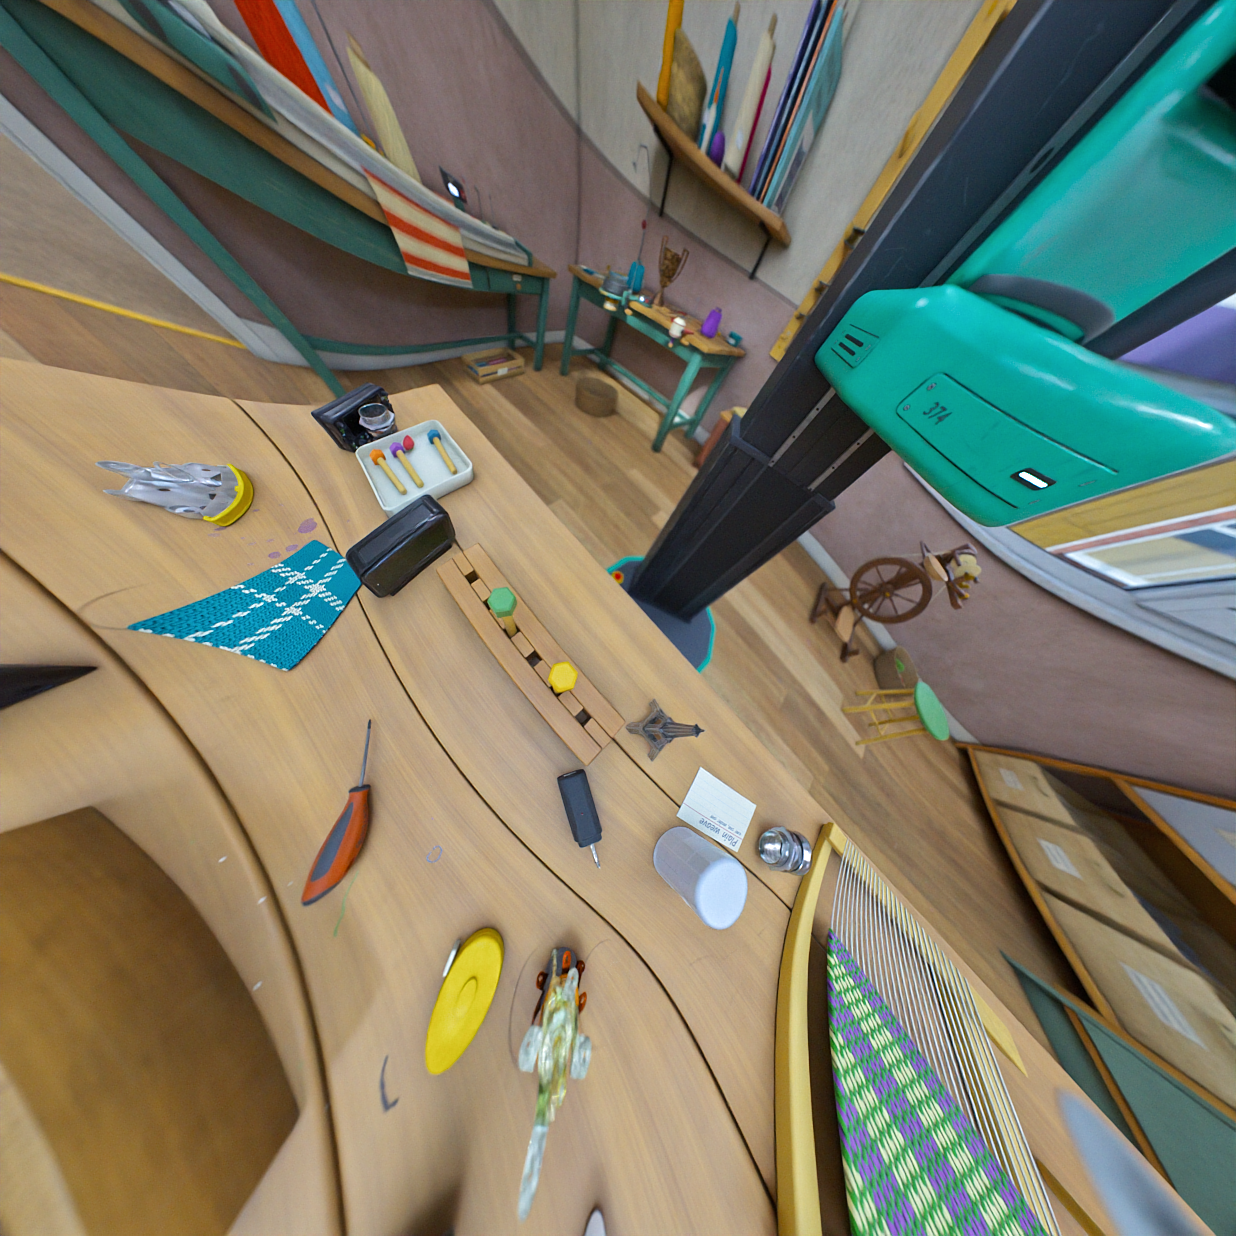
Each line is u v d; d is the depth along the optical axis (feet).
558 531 1.440
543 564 1.330
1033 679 4.326
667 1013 0.716
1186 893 4.281
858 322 0.720
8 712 0.634
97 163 3.001
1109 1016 3.545
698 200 3.863
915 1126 0.770
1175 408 0.550
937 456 0.664
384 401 1.291
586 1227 0.588
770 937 0.891
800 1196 0.678
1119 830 4.642
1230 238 0.548
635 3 3.664
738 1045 0.748
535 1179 0.513
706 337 4.199
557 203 4.788
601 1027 0.663
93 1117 0.463
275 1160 0.522
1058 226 0.540
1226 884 3.716
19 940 0.502
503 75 3.848
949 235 0.708
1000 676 4.572
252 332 3.649
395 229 2.928
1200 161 0.511
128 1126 0.469
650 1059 0.676
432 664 0.976
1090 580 3.642
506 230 4.543
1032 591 3.763
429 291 4.386
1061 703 4.319
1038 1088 1.032
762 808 1.147
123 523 0.815
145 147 3.033
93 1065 0.476
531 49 3.923
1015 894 4.232
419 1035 0.579
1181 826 4.008
